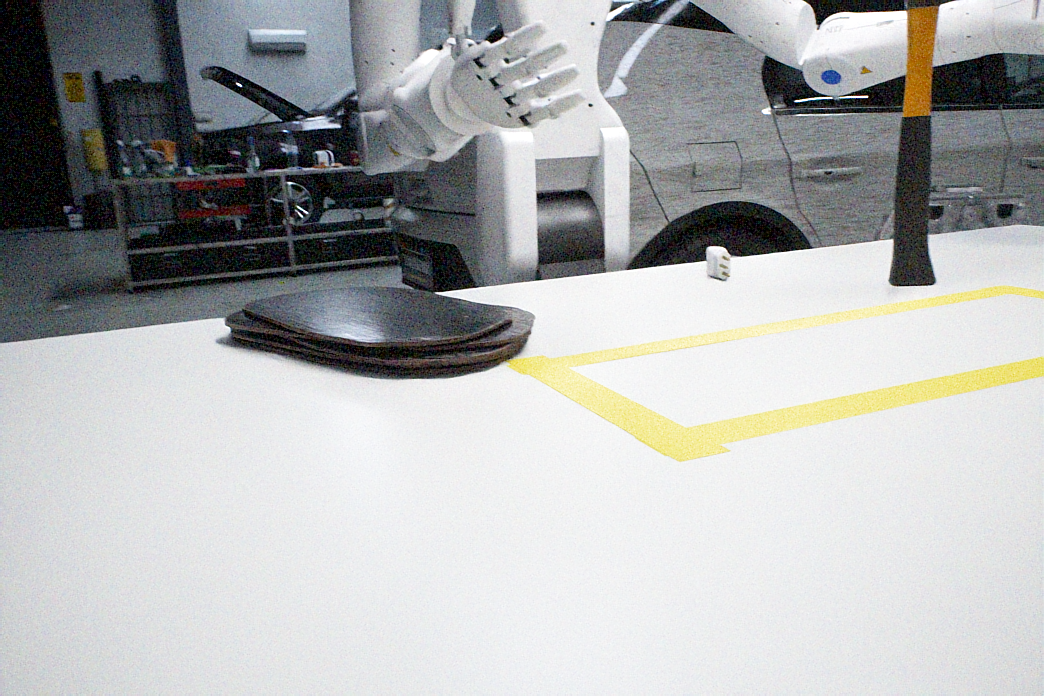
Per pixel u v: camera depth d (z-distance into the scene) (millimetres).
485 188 1236
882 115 2703
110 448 510
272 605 322
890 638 281
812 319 762
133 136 13051
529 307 887
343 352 662
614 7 2574
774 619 296
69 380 679
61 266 8091
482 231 1276
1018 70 7308
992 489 391
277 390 619
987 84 2891
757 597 310
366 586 332
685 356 657
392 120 934
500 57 655
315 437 511
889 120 2712
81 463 487
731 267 1086
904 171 873
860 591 311
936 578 317
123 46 12736
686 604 308
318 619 310
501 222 1190
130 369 705
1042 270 952
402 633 299
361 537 375
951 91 3136
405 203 3257
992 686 255
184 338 818
